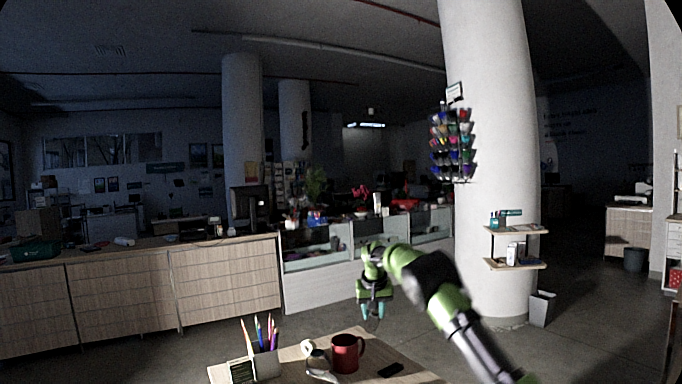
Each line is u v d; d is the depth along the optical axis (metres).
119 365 2.184
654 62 2.894
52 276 2.190
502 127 2.508
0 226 5.588
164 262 2.711
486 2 2.421
